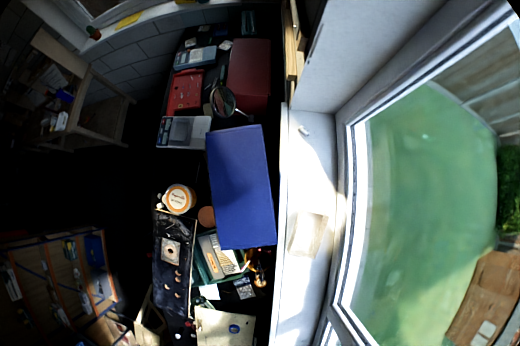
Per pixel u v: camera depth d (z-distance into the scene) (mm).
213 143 437
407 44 168
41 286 503
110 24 609
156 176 723
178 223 659
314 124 553
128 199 1623
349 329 324
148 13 603
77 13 326
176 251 658
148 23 649
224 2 599
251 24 617
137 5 559
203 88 743
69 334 550
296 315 521
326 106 504
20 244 400
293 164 547
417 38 139
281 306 524
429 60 139
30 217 897
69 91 740
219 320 657
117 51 801
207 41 759
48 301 510
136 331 919
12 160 1230
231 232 426
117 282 1570
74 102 761
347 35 207
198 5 599
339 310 423
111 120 1436
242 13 625
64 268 912
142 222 1612
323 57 282
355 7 143
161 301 640
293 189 543
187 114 737
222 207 429
